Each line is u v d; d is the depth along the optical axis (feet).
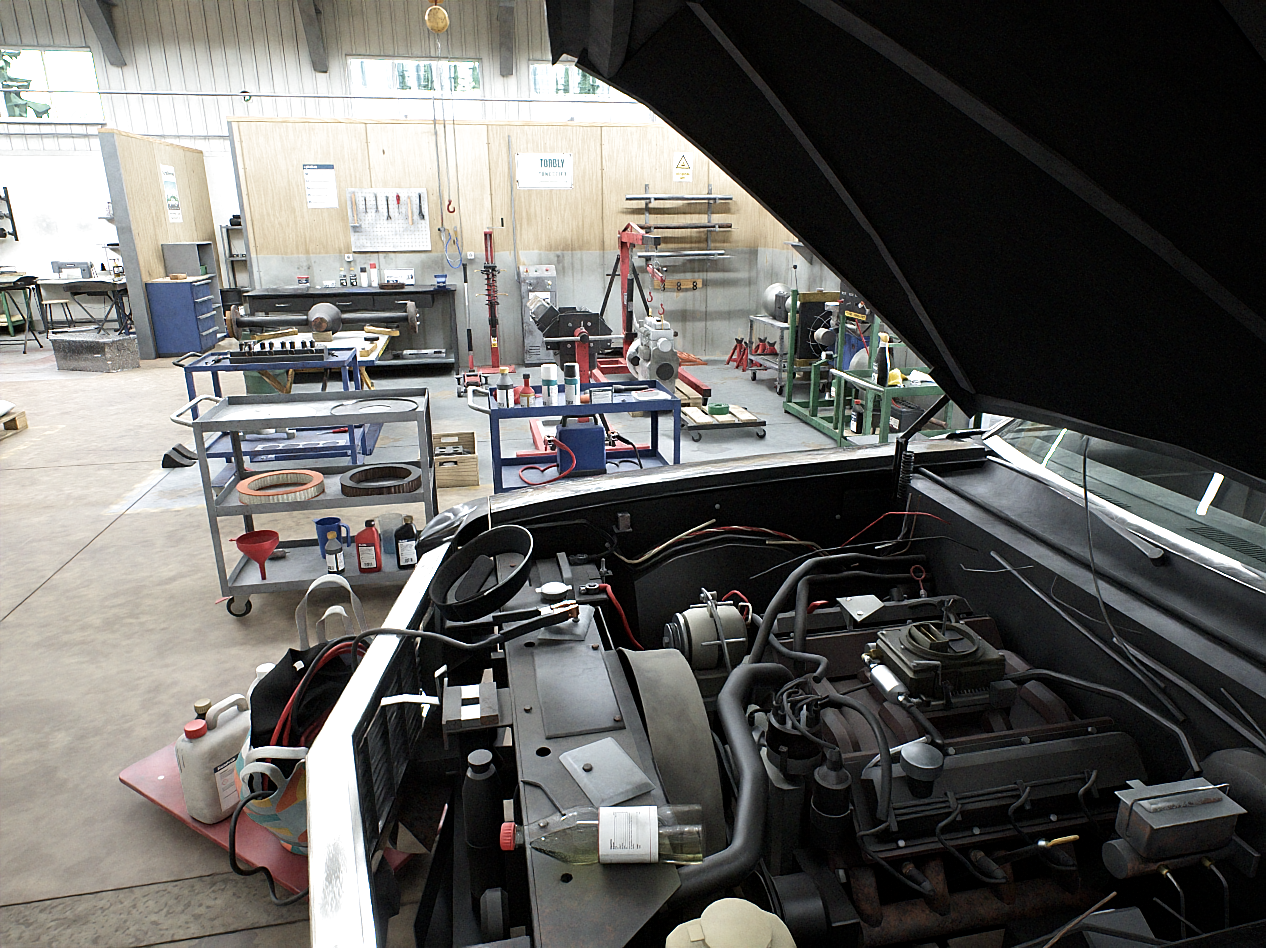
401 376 27.886
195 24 37.741
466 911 4.862
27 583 12.263
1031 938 4.385
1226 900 3.605
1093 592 5.048
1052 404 5.894
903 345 17.494
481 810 4.140
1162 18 2.131
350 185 27.193
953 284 5.258
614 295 30.037
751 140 5.396
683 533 6.791
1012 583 5.776
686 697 4.500
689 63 4.849
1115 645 4.863
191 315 31.704
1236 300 3.138
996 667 4.903
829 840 4.201
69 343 29.092
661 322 22.040
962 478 7.360
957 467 7.701
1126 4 2.175
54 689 9.496
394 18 39.275
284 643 10.481
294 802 5.933
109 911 6.448
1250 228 2.696
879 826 3.958
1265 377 3.496
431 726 6.586
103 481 16.992
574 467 12.001
